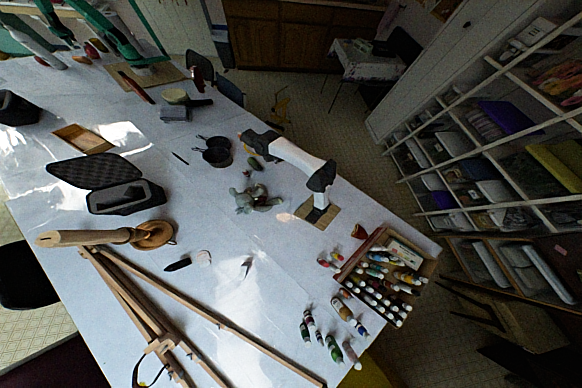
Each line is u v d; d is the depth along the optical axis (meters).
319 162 0.393
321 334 0.589
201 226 0.720
